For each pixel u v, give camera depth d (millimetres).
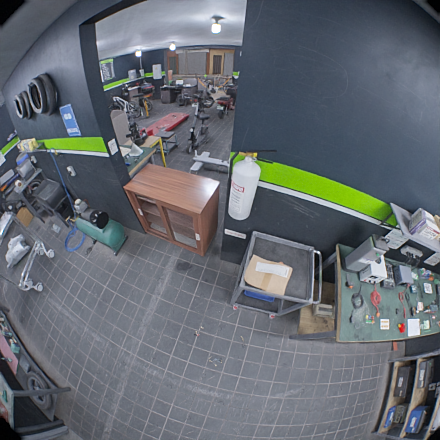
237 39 2702
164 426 752
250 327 1472
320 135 640
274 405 963
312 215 1021
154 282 1676
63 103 748
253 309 1453
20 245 1400
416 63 177
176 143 3324
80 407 614
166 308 1524
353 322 754
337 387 1000
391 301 809
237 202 913
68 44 368
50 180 1713
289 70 472
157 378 1079
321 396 966
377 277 828
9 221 888
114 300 1487
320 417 797
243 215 995
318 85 479
